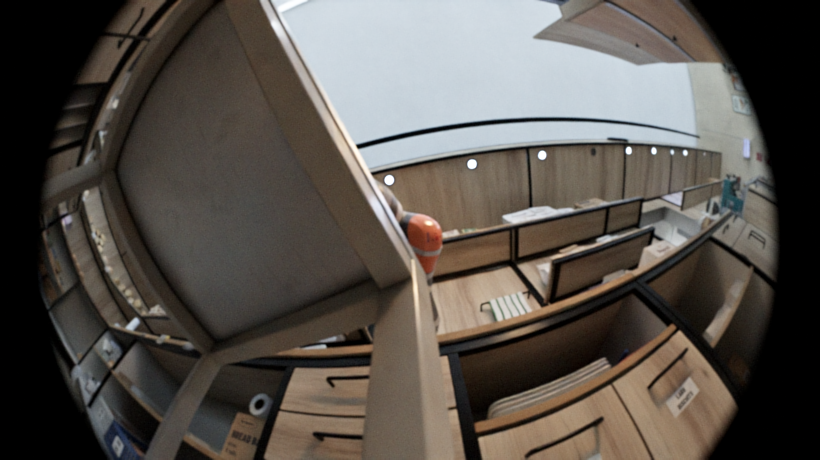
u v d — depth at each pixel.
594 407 0.219
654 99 1.851
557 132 2.352
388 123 2.347
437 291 1.450
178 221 0.164
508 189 1.804
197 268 0.189
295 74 0.101
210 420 0.612
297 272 0.191
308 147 0.122
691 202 1.259
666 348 0.216
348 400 0.368
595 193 1.806
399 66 2.059
